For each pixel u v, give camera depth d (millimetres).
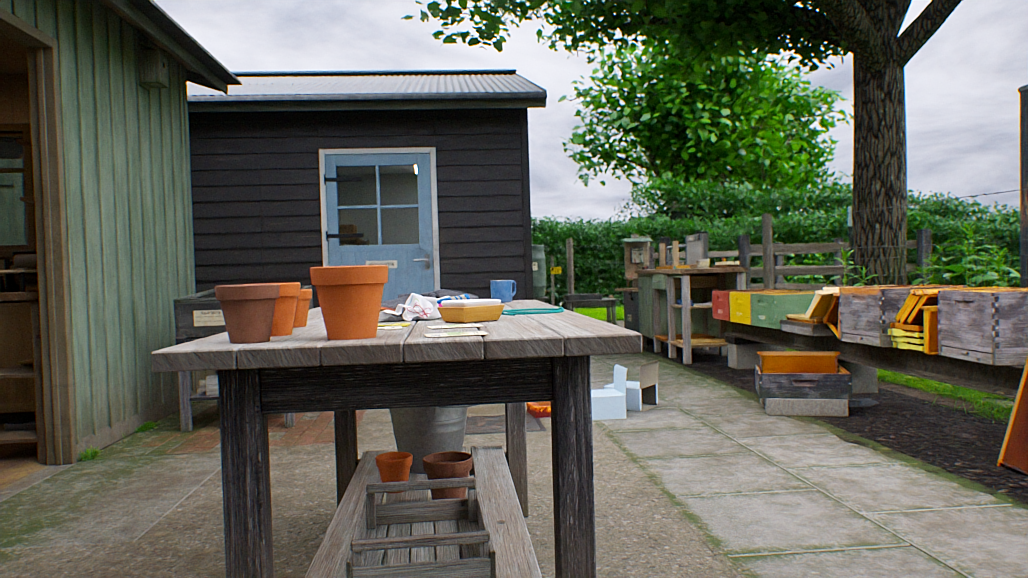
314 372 1375
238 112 7043
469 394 1400
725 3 7851
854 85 7523
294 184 7108
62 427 3707
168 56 4800
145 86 4744
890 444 3623
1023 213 4243
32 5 3520
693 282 7303
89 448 3914
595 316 13412
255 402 1353
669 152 26406
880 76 7287
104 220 4153
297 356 1242
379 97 6728
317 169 7121
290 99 6661
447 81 8481
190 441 4171
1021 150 4252
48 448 3704
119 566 2363
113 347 4245
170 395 5077
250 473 1355
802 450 3558
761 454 3507
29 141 3926
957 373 3702
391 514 1903
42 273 3681
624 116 26833
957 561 2202
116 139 4337
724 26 7973
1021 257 4270
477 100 6902
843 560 2240
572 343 1278
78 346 3848
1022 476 3017
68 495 3174
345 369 1379
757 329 6098
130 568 2344
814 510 2691
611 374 6279
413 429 2383
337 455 2644
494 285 2706
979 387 3487
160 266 4976
